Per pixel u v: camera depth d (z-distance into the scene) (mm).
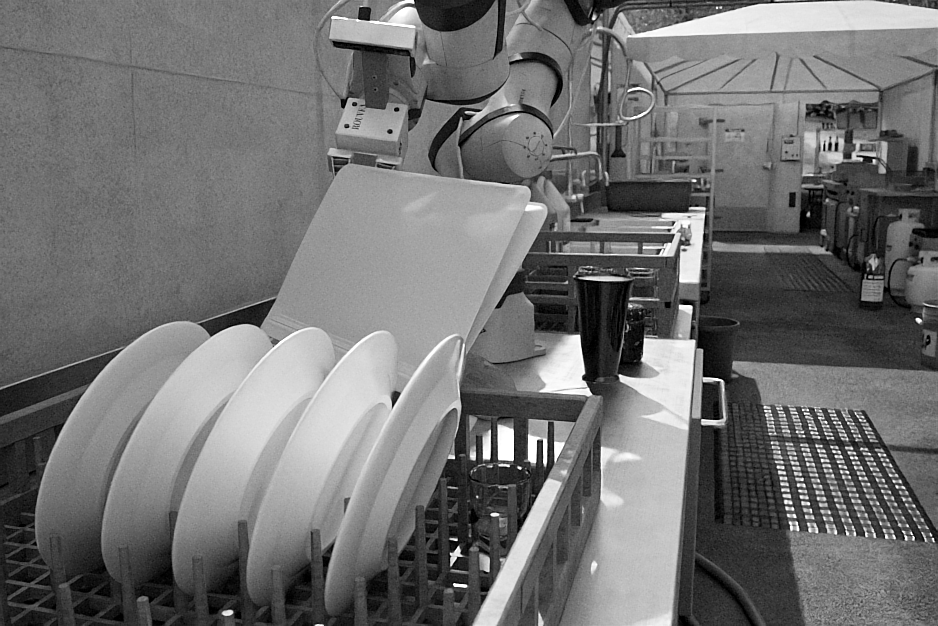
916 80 9714
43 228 1008
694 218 4400
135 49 1158
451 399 556
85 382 948
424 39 1030
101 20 1090
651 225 4300
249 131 1464
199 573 503
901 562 2543
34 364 1005
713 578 2473
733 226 13625
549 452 762
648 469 873
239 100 1429
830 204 10394
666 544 703
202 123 1331
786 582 2440
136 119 1171
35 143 990
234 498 538
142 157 1189
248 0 1439
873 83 11480
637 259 1591
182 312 1299
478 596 514
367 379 560
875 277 6648
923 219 7959
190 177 1306
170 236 1263
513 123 1224
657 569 660
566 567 606
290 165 1610
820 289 7762
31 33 970
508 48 1320
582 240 2103
